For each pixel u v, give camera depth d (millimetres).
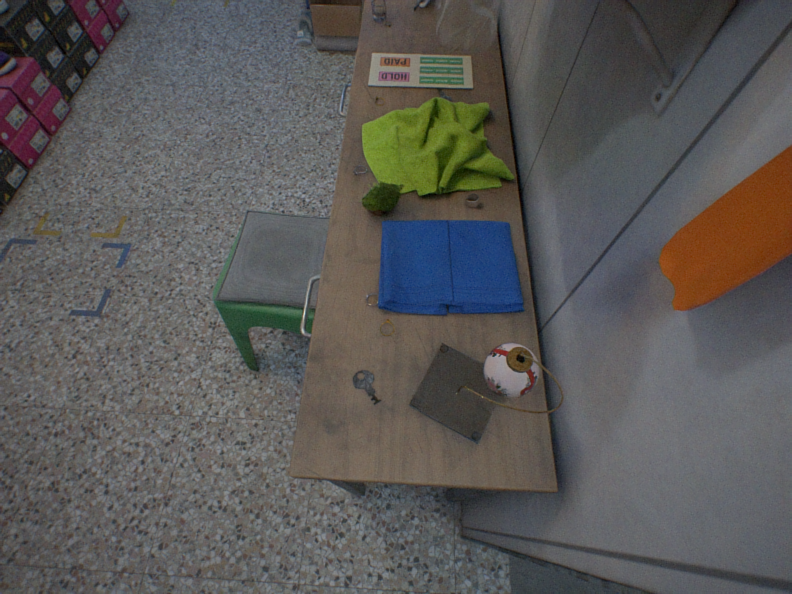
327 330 519
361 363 497
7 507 1097
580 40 455
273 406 1226
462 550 1046
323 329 519
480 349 506
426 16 878
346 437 455
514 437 454
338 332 517
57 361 1298
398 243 570
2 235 1543
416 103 737
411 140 672
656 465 290
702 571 243
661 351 290
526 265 566
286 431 1191
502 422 462
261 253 976
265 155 1748
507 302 525
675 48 290
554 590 1005
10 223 1571
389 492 1112
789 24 203
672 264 240
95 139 1800
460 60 794
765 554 203
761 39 219
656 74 311
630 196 339
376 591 1005
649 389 302
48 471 1140
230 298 933
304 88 1972
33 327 1356
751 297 218
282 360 1297
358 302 538
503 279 543
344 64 2065
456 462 442
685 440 262
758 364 211
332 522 1077
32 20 1720
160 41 2170
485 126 706
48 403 1233
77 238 1535
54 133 1811
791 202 178
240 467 1144
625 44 359
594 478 378
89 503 1101
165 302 1401
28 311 1385
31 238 1536
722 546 229
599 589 1006
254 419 1208
